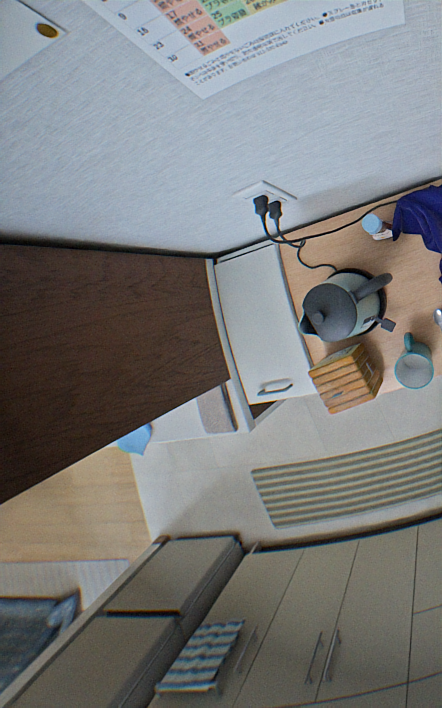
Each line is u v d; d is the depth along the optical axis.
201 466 0.878
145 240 0.338
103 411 0.178
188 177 0.260
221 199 0.347
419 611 0.424
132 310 0.287
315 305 0.404
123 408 0.203
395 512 0.895
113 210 0.227
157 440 0.350
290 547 0.743
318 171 0.407
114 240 0.286
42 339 0.149
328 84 0.244
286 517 0.826
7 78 0.068
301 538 0.787
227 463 0.911
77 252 0.226
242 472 0.903
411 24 0.214
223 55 0.155
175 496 0.776
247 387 0.451
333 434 1.054
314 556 0.665
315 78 0.228
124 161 0.180
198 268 0.491
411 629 0.373
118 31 0.095
